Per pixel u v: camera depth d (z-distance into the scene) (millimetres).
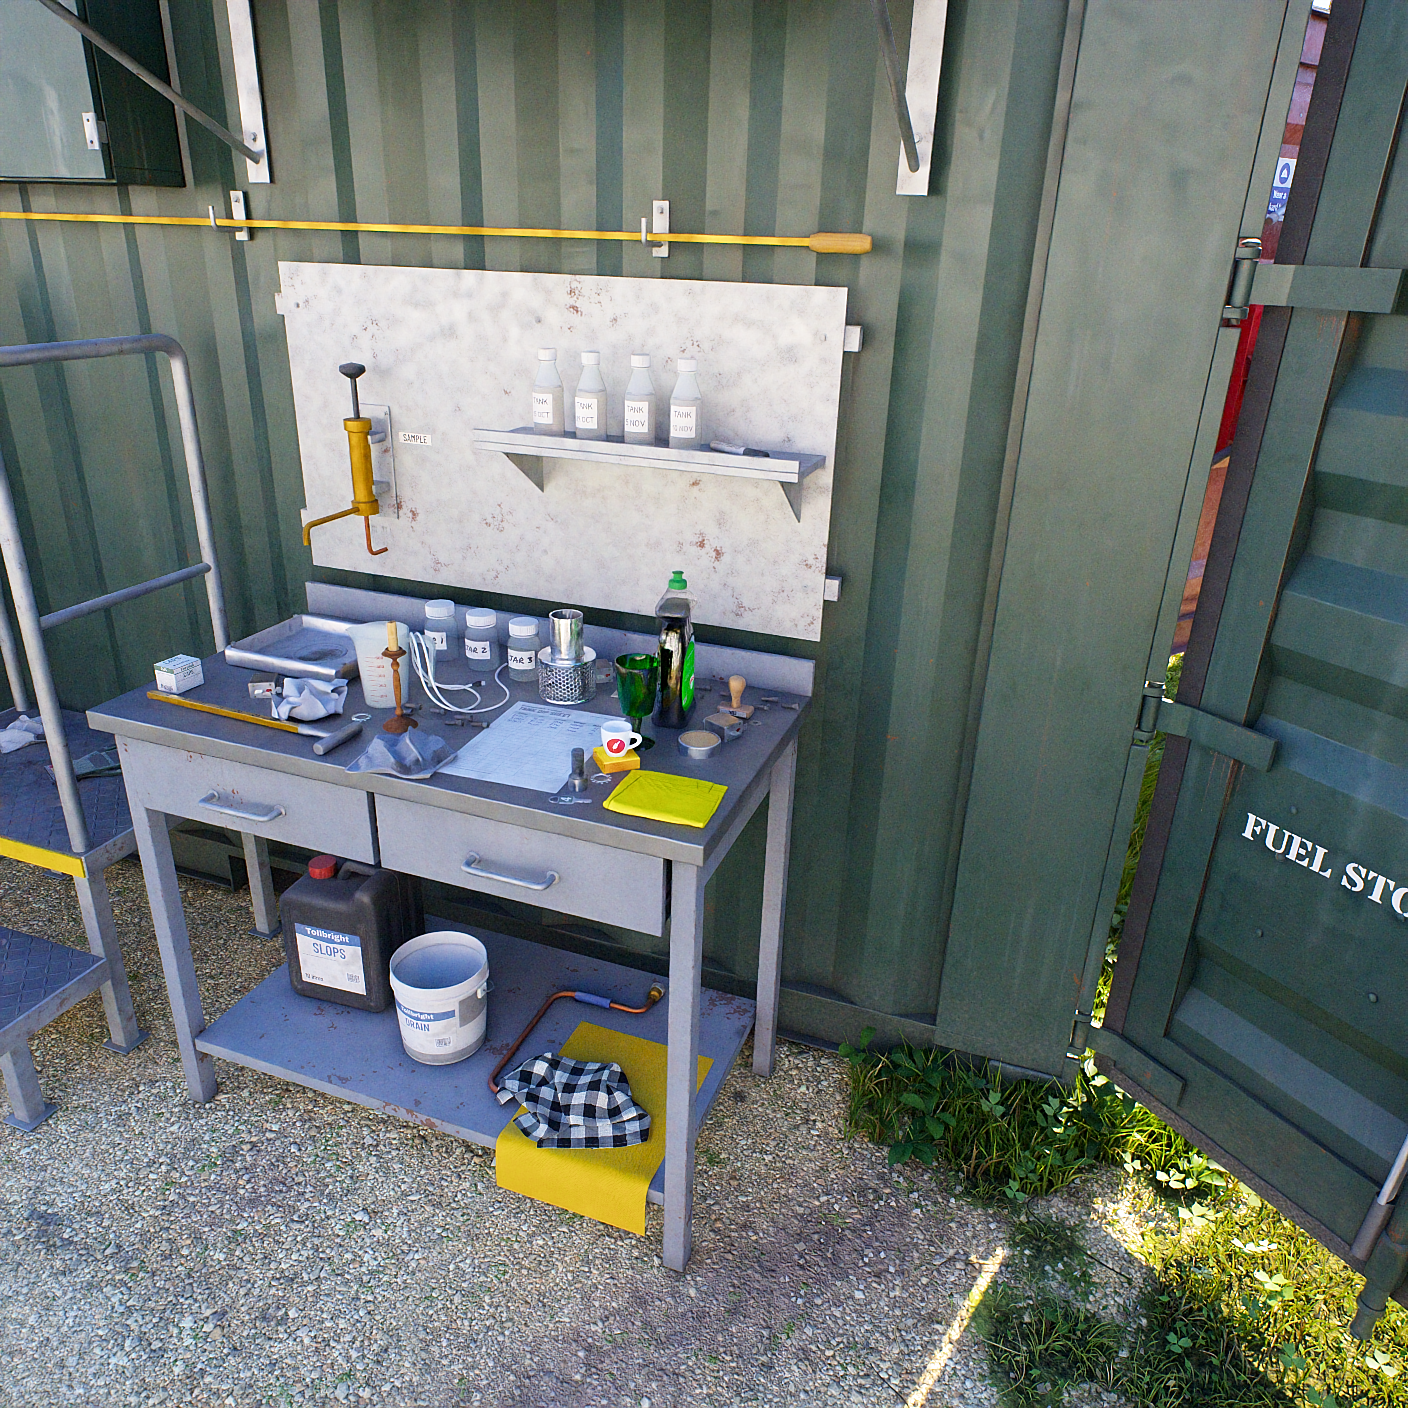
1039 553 1843
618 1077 2079
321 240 2147
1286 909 1787
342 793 1740
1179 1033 2023
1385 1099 1734
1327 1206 1809
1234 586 1748
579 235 1869
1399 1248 1663
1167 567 1779
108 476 2528
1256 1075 1895
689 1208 1866
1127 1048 2103
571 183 1928
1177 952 1977
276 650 2137
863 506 1959
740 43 1751
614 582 2114
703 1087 2085
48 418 2576
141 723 1828
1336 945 1724
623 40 1778
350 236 2100
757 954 2372
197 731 1802
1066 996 2138
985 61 1609
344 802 1746
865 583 2010
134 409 2471
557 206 1949
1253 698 1766
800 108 1723
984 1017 2223
